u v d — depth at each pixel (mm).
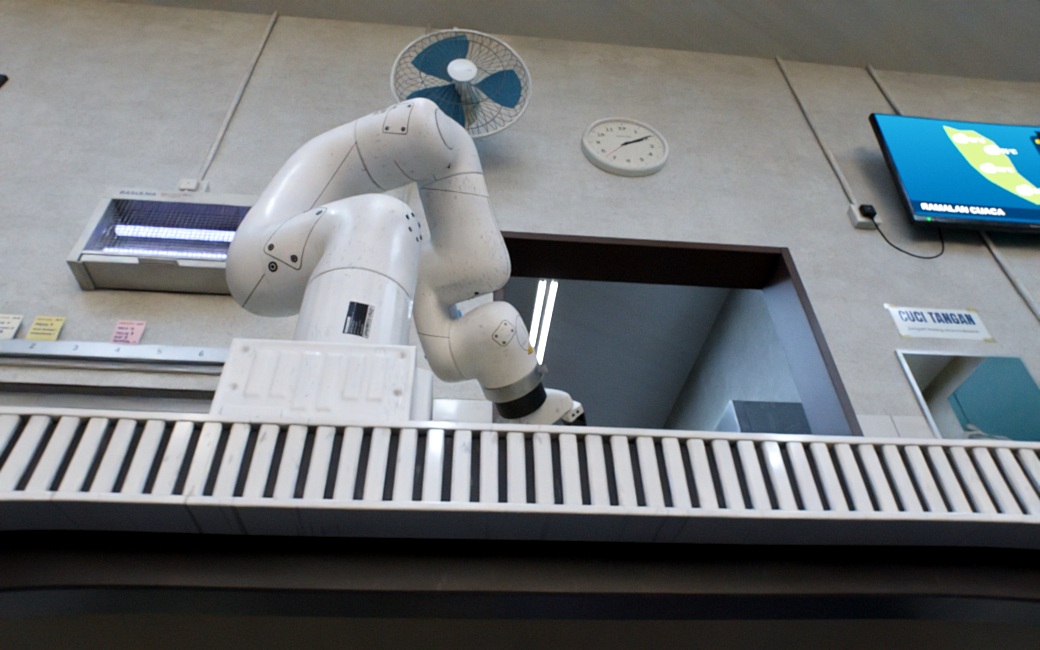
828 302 2084
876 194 2485
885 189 2512
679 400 5089
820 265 2193
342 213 533
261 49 2663
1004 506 324
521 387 787
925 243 2327
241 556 310
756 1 2889
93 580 296
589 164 2421
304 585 304
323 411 366
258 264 548
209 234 1917
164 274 1782
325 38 2794
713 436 331
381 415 369
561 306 4318
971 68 3148
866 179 2541
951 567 343
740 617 346
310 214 550
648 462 319
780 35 3006
